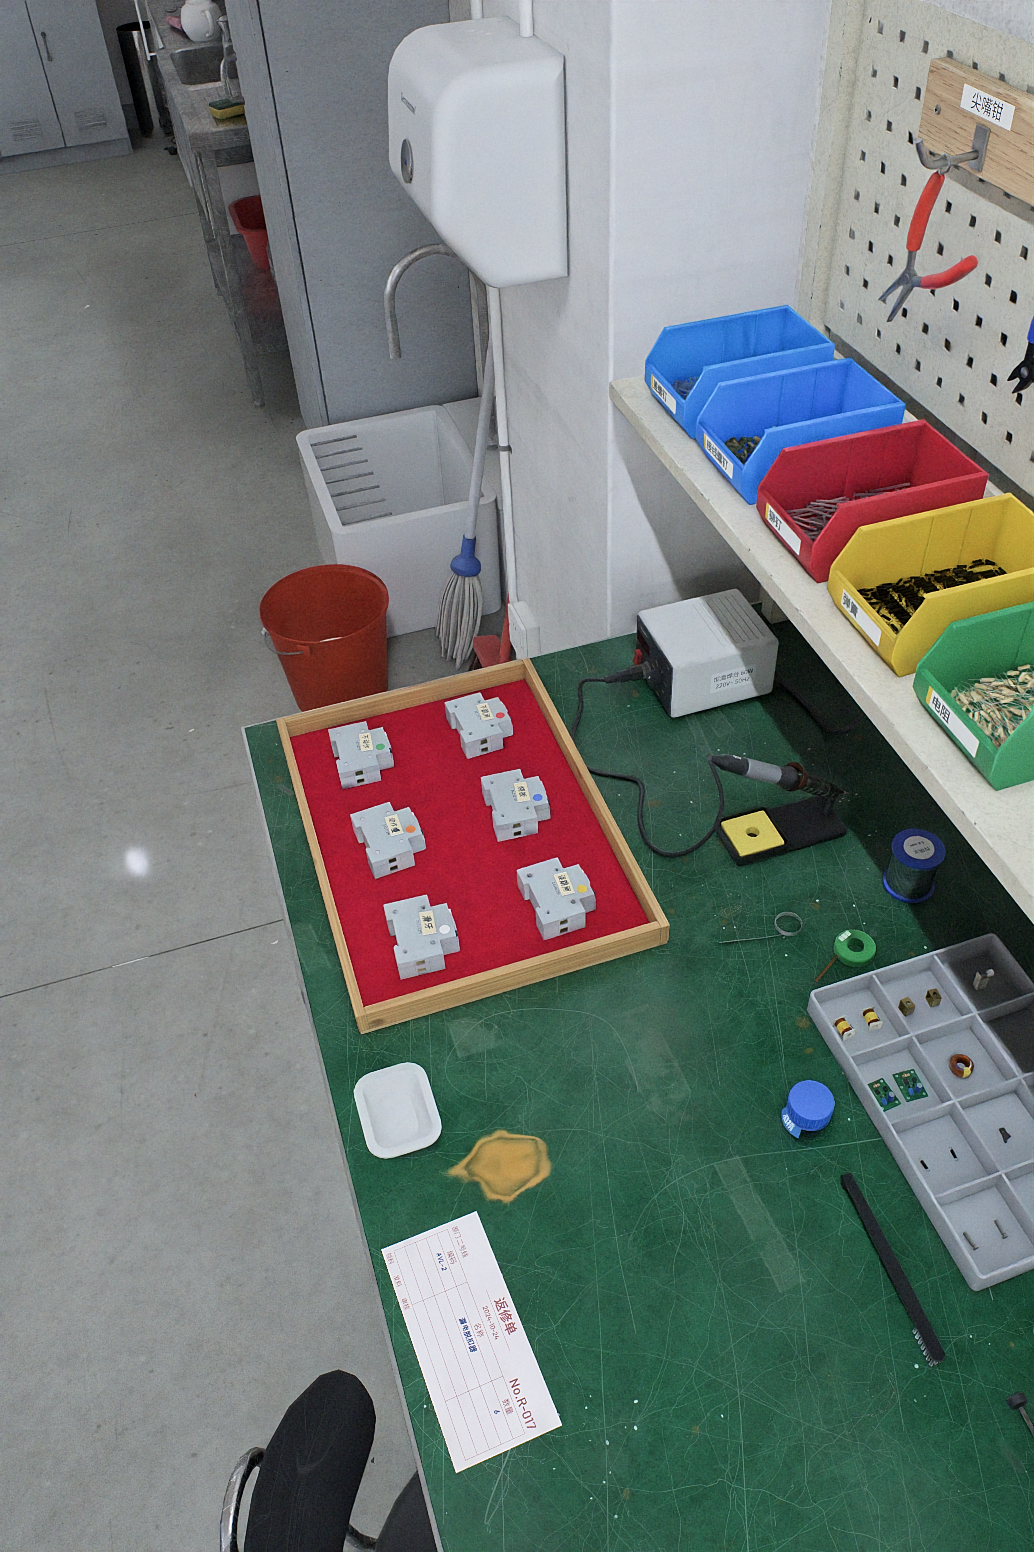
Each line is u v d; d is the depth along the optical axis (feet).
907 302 3.758
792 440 3.562
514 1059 3.748
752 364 3.857
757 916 4.108
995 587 2.962
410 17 8.071
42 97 17.488
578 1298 3.209
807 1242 3.291
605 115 4.026
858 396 3.835
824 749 4.677
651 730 4.796
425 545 8.909
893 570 3.285
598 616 5.650
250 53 8.300
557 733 4.699
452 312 9.618
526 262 4.645
